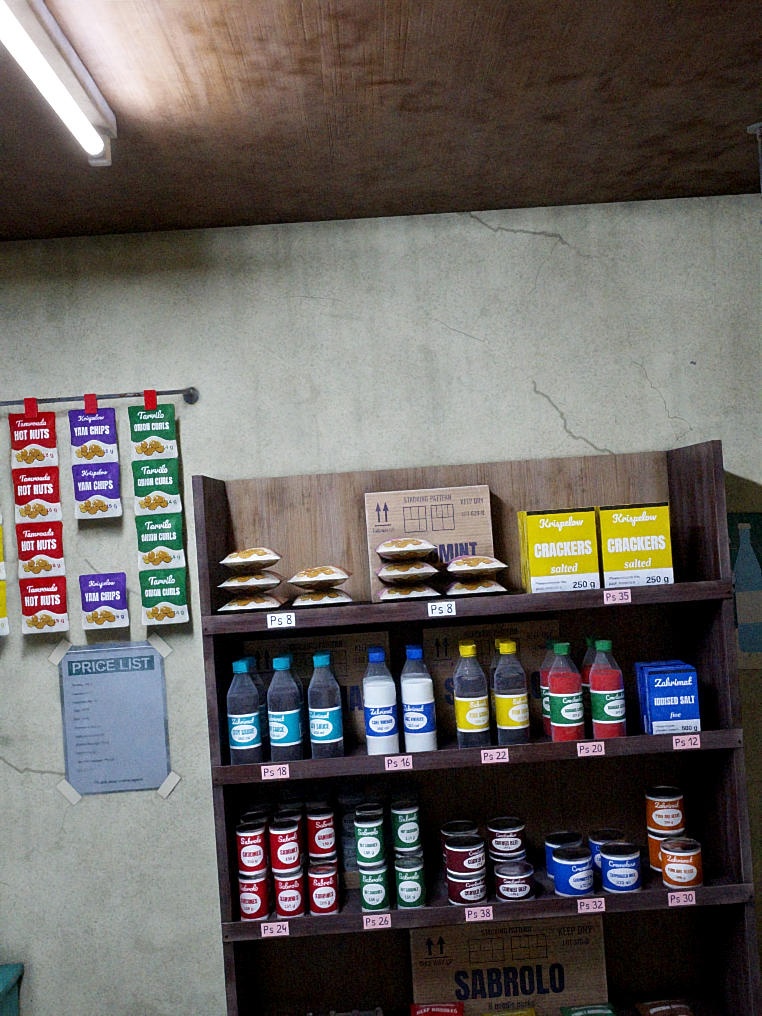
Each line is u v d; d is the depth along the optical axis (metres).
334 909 1.811
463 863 1.807
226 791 1.820
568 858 1.824
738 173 1.959
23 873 2.054
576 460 2.077
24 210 1.888
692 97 1.571
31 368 2.068
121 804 2.059
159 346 2.073
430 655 1.961
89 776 2.056
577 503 2.076
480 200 2.017
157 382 2.072
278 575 1.891
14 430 1.999
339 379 2.078
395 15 1.251
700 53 1.417
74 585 2.063
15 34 1.100
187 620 2.006
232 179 1.798
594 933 1.972
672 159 1.852
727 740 1.792
